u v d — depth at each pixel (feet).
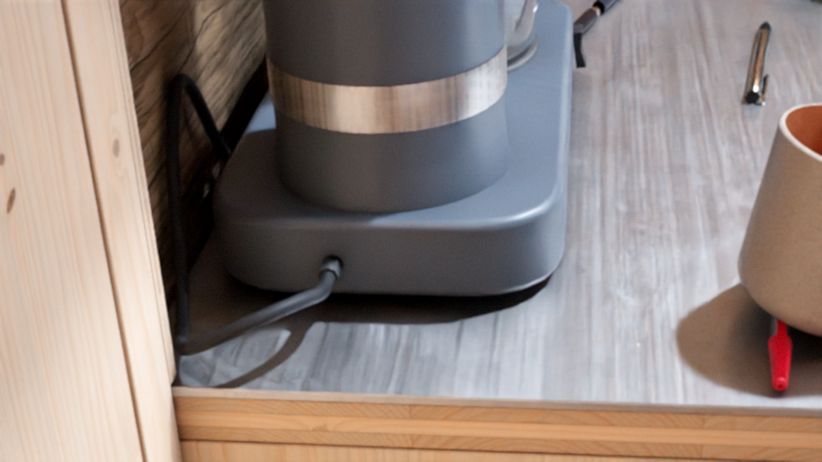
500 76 2.015
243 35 2.583
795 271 1.823
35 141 1.402
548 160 2.122
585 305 2.016
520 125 2.248
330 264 1.974
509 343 1.934
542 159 2.126
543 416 1.819
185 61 2.186
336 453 1.894
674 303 2.009
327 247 1.993
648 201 2.308
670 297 2.025
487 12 1.935
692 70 2.831
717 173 2.391
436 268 1.987
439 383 1.853
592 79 2.813
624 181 2.381
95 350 1.585
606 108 2.673
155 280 1.793
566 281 2.082
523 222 1.964
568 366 1.875
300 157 2.017
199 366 1.919
